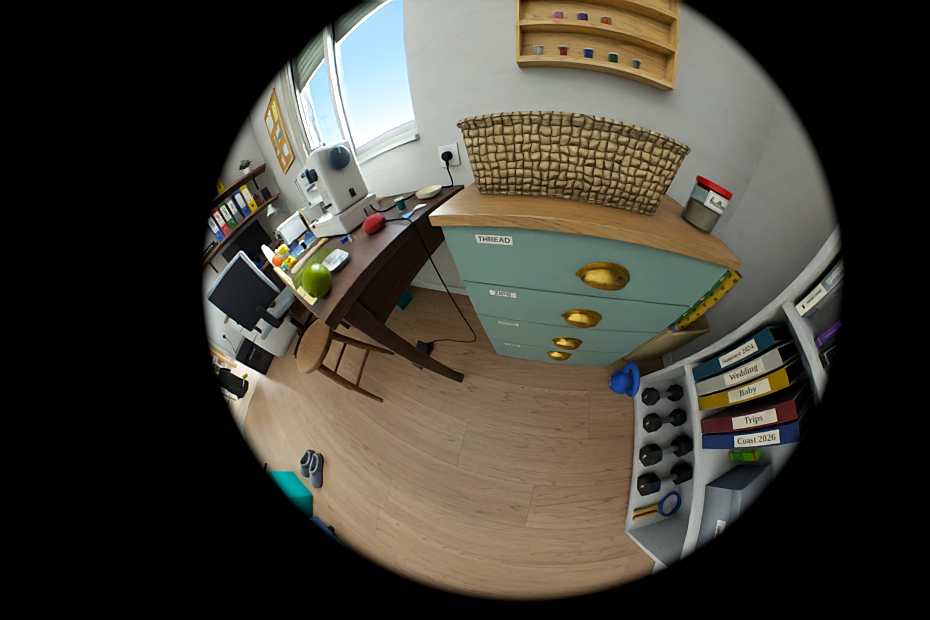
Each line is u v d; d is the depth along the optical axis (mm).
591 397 653
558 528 206
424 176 517
